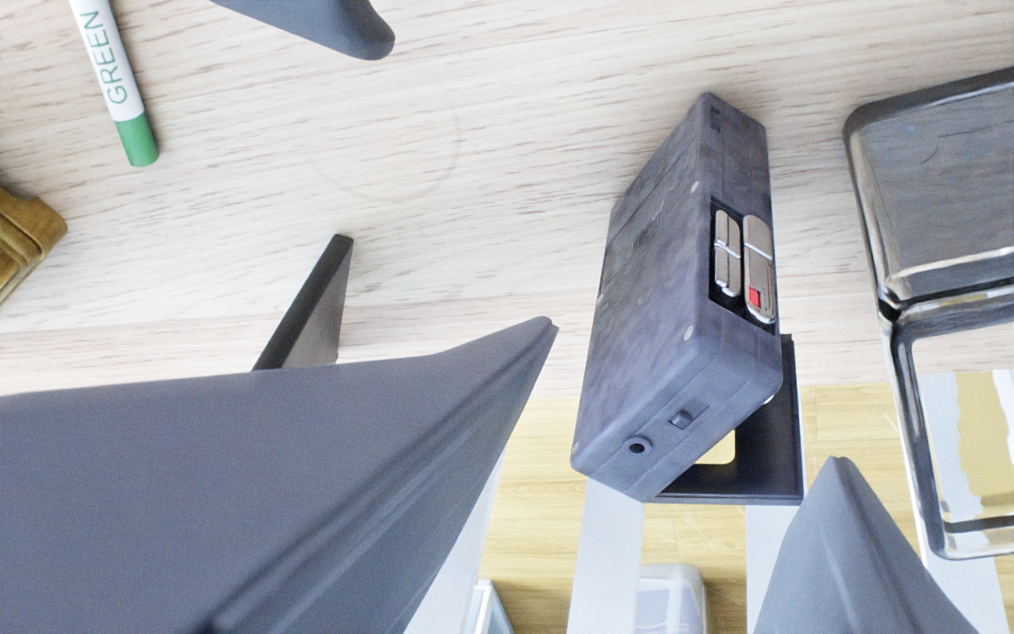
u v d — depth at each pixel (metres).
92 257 0.362
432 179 0.309
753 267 0.211
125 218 0.345
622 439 0.211
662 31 0.260
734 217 0.230
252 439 0.053
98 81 0.305
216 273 0.356
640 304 0.230
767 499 0.219
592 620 0.449
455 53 0.276
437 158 0.303
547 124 0.287
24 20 0.293
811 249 0.301
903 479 1.452
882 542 0.079
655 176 0.272
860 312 0.314
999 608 0.404
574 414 1.480
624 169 0.293
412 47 0.277
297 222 0.331
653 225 0.251
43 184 0.340
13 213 0.334
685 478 0.229
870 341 0.322
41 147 0.328
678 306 0.205
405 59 0.281
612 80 0.274
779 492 0.219
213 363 0.392
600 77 0.274
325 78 0.290
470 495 0.092
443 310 0.348
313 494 0.050
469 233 0.321
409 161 0.306
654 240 0.244
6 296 0.362
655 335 0.210
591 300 0.332
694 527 1.624
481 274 0.333
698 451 0.209
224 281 0.358
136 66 0.298
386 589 0.071
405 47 0.278
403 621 0.088
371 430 0.060
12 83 0.311
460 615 0.467
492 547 1.773
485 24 0.268
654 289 0.225
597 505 0.493
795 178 0.284
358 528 0.053
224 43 0.287
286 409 0.058
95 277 0.370
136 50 0.294
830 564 0.085
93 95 0.309
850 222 0.291
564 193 0.304
